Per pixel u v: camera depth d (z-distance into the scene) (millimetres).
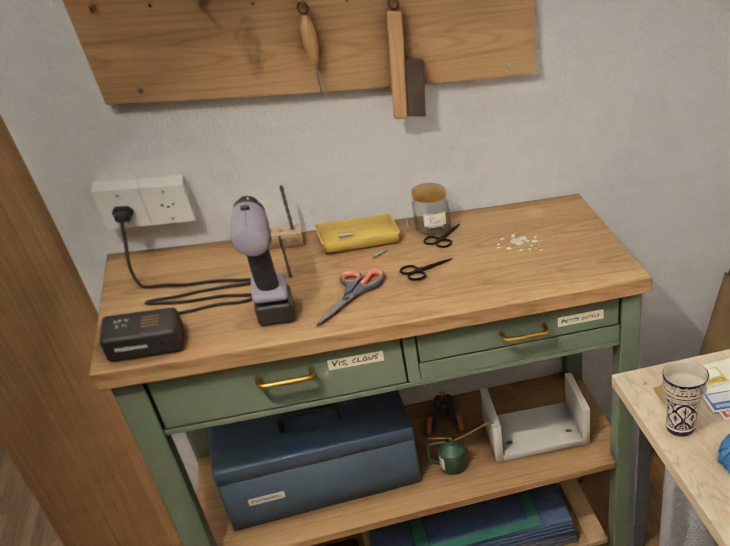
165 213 1648
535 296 1580
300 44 1574
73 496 2062
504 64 1717
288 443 1748
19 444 1941
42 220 1687
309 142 1701
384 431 1780
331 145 1719
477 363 1638
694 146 2013
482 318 1556
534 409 2081
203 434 1931
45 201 1615
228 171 1683
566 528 2067
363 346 1526
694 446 1412
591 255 1714
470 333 1590
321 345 1473
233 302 1544
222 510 1826
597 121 1887
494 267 1671
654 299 2245
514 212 1877
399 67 1622
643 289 1650
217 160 1666
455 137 1795
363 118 1709
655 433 1440
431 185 1772
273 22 1541
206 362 1420
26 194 1654
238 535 1767
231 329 1479
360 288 1575
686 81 1909
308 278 1627
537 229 1810
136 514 2151
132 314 1429
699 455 1394
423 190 1751
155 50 1509
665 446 1412
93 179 1618
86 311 1814
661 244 2146
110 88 1520
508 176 1888
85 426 1966
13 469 2529
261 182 1715
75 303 1797
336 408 1794
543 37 1741
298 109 1660
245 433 1774
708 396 1520
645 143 1962
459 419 2040
